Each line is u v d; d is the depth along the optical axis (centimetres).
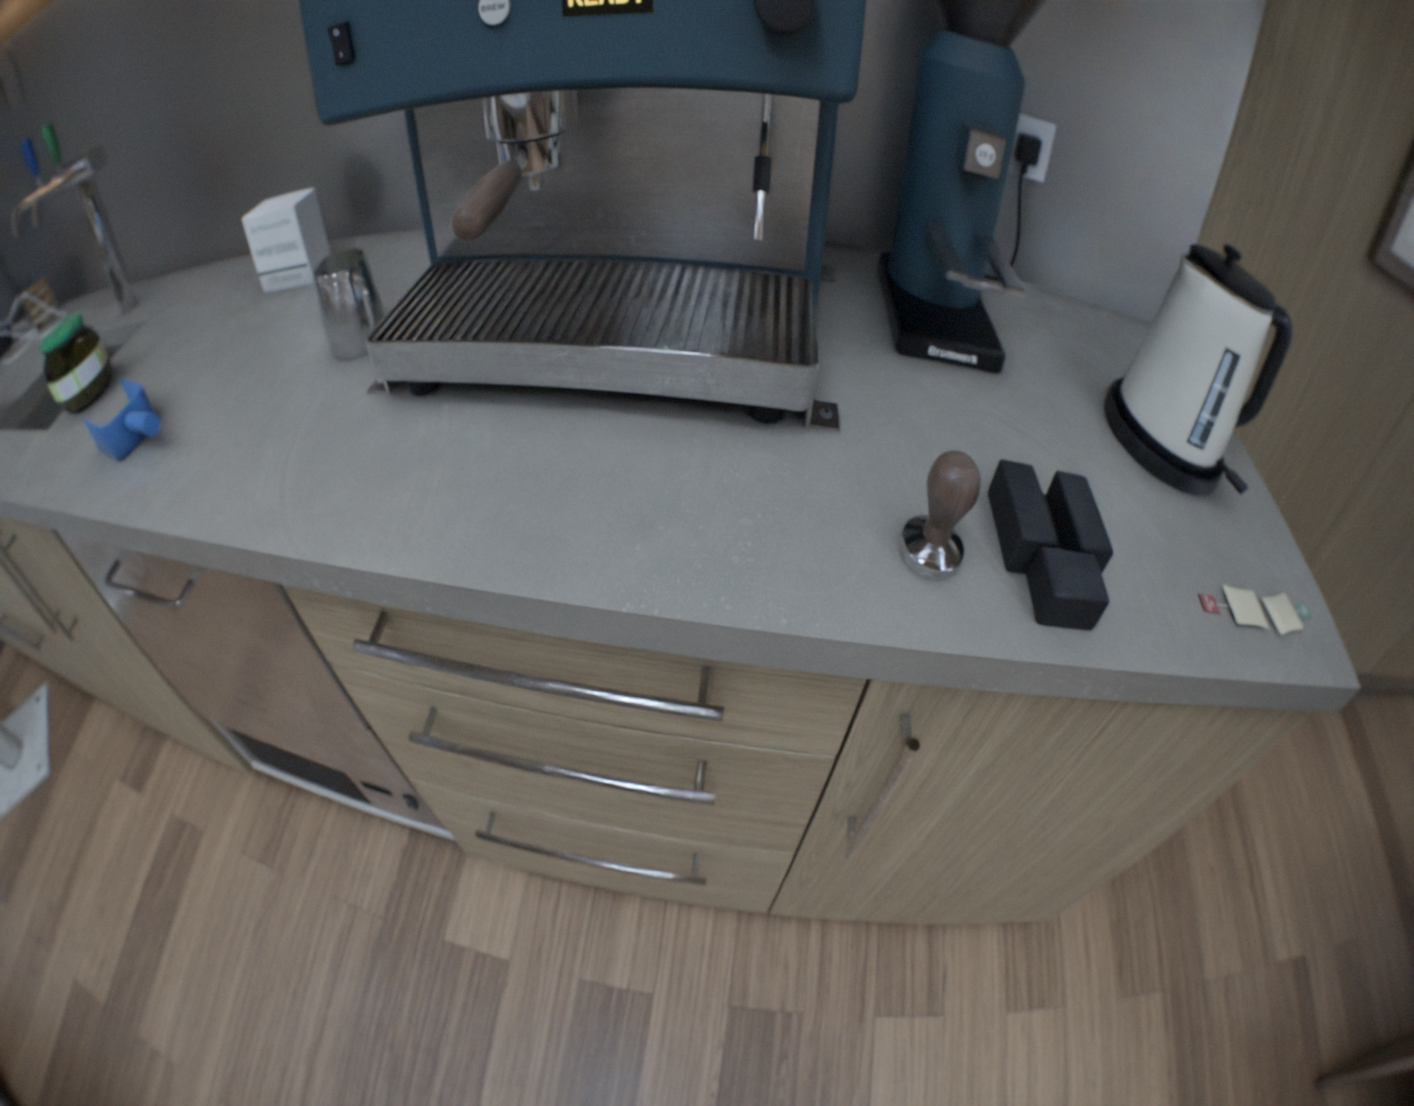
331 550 49.0
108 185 83.6
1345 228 58.1
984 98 52.6
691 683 54.7
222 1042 86.8
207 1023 88.4
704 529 50.9
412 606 50.0
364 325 66.1
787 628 45.1
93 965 87.8
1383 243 54.2
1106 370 70.7
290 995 96.9
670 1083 95.1
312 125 79.8
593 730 63.7
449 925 111.6
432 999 101.7
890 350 68.8
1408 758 117.4
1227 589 46.8
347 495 53.2
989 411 62.5
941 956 108.6
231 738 107.7
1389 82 39.4
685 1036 100.9
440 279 68.4
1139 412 57.7
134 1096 72.7
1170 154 63.7
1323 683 40.0
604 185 59.2
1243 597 45.8
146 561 59.8
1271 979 90.0
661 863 91.3
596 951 110.8
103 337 88.0
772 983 107.3
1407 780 112.6
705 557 49.1
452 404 61.4
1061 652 43.6
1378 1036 70.2
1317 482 92.4
